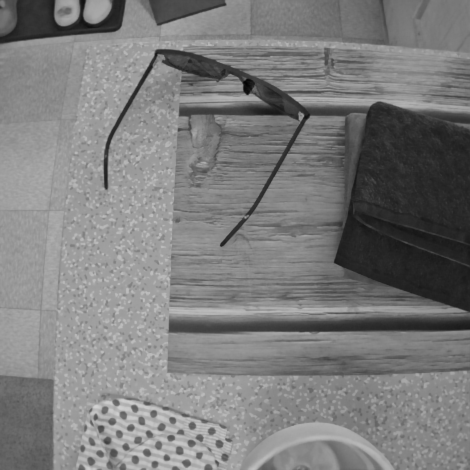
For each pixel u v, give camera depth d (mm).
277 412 338
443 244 331
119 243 367
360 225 333
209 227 366
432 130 342
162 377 346
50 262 1298
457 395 334
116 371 348
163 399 343
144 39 1429
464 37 859
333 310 350
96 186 377
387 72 388
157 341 351
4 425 1205
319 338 347
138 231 368
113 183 377
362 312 349
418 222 329
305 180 371
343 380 341
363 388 339
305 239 362
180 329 352
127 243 367
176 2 1450
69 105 1392
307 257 359
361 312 349
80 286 362
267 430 336
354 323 348
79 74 1413
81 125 389
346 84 386
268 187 371
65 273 364
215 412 340
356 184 330
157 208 371
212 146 379
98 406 328
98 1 1399
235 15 1434
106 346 352
